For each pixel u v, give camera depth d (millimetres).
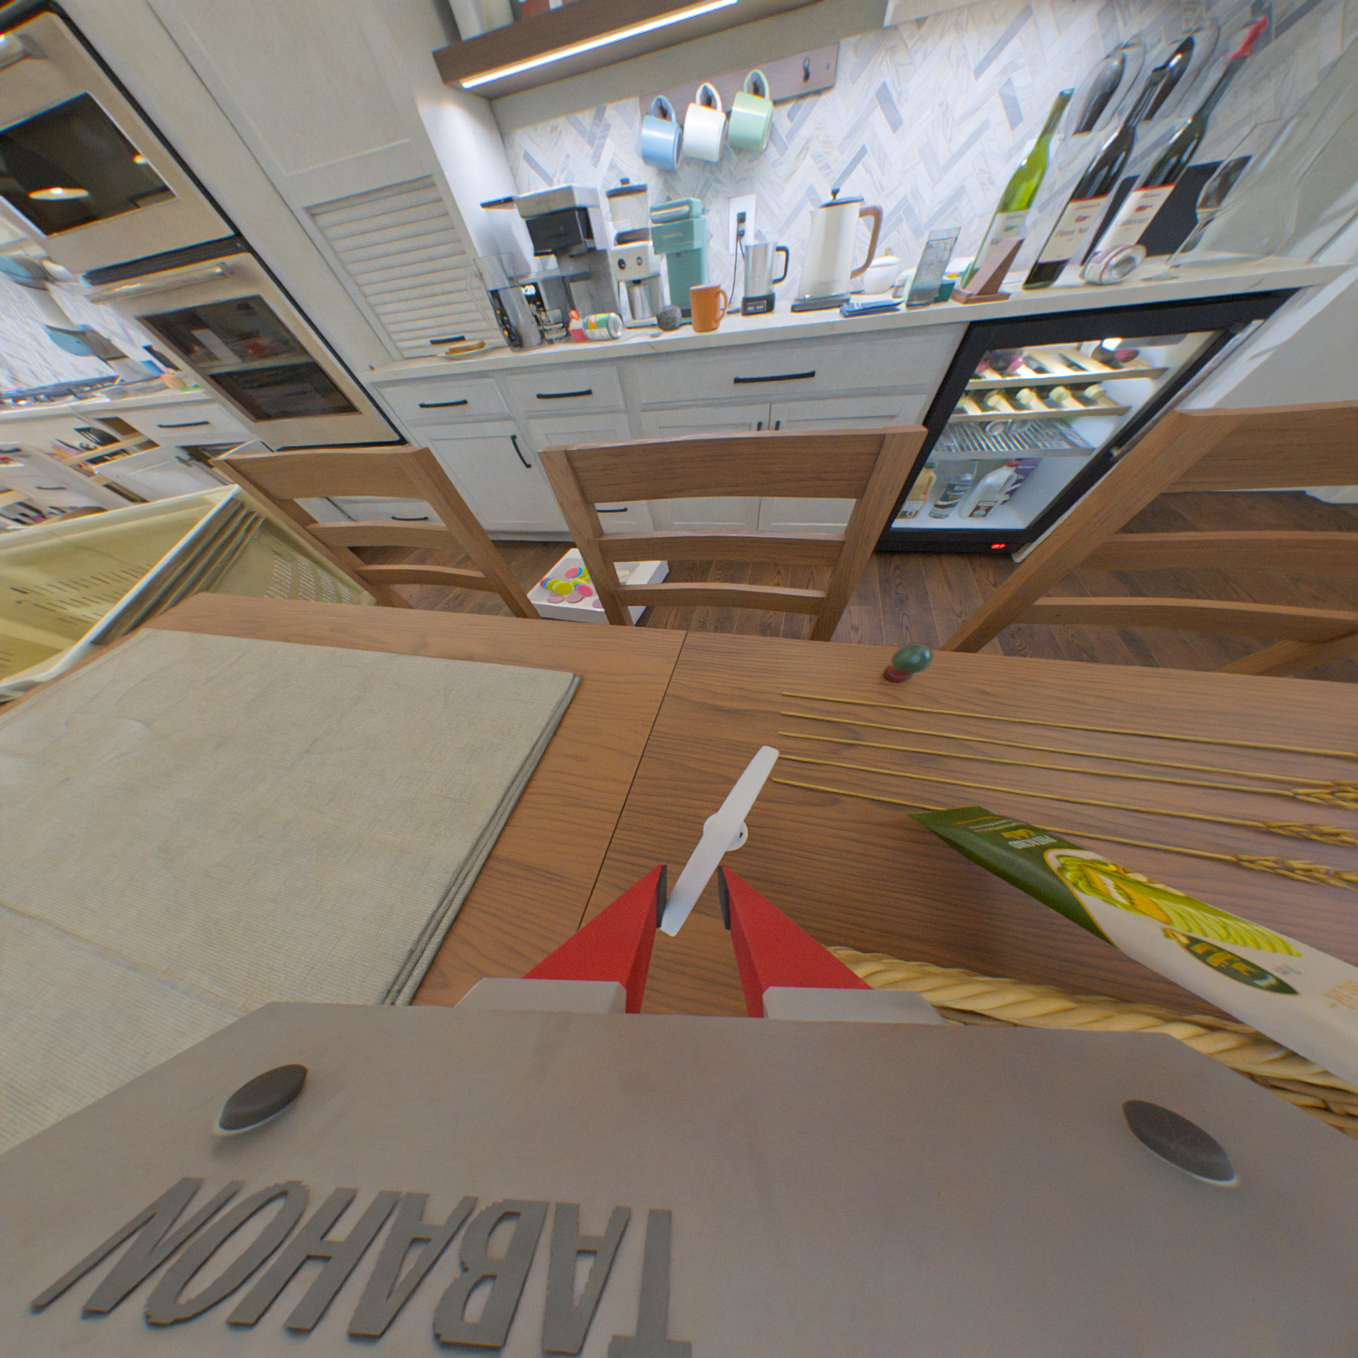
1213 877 233
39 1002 252
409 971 244
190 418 1620
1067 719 313
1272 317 789
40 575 1230
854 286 1206
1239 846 242
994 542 1452
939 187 1004
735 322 1075
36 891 305
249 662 478
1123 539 383
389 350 1357
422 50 842
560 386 1198
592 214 1040
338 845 301
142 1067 223
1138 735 297
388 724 382
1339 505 1493
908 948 227
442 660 433
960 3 790
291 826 318
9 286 1731
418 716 384
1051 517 1287
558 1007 58
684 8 757
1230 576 1307
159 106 831
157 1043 230
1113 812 263
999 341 904
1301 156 874
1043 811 269
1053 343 891
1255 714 298
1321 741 279
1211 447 298
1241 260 839
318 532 656
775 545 471
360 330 1271
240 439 1700
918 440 330
